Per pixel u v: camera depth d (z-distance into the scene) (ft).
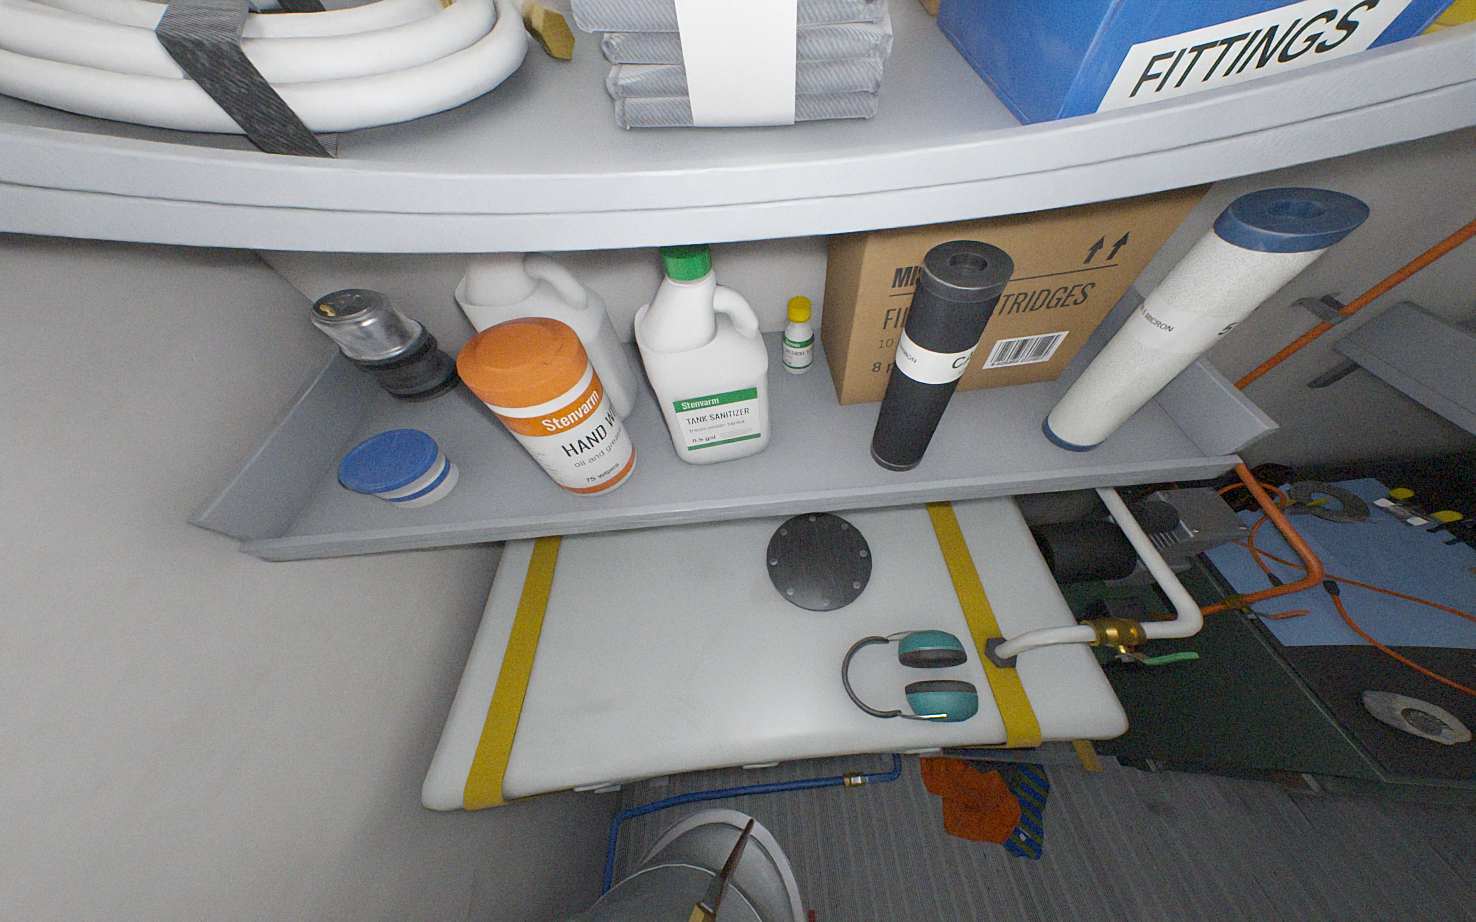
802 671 2.303
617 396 1.782
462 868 2.541
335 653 1.897
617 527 1.649
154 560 1.466
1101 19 0.677
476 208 0.709
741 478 1.718
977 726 2.162
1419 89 0.743
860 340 1.617
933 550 2.669
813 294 2.073
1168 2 0.667
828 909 4.288
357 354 1.802
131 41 0.737
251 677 1.651
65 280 1.409
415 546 1.636
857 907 4.291
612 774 2.120
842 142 0.843
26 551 1.297
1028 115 0.818
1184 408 1.762
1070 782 4.774
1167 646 3.768
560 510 1.659
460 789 2.105
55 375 1.363
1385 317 2.582
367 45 0.799
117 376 1.449
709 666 2.331
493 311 1.418
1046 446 1.760
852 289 1.510
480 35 0.926
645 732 2.174
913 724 2.163
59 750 1.334
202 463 1.573
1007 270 1.073
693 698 2.249
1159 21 0.686
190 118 0.761
